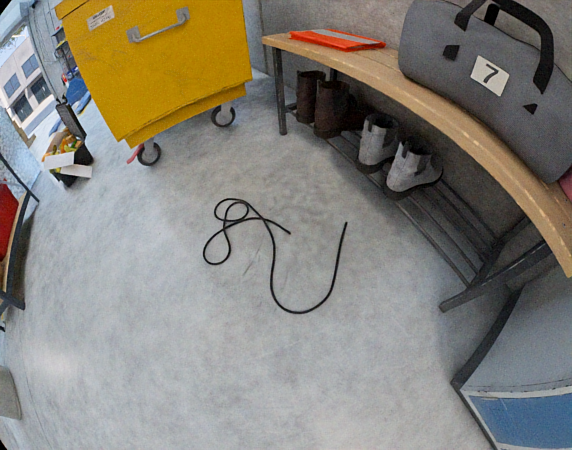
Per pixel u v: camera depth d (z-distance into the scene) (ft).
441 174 2.002
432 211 2.371
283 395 1.496
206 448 1.186
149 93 1.897
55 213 2.649
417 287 1.924
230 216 2.411
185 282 2.025
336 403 1.441
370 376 1.544
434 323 1.725
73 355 1.466
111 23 0.982
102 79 1.390
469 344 1.559
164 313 1.854
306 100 2.271
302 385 1.539
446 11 0.648
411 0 1.165
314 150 2.928
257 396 1.491
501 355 1.055
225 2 1.507
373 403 1.412
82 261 2.135
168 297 1.940
